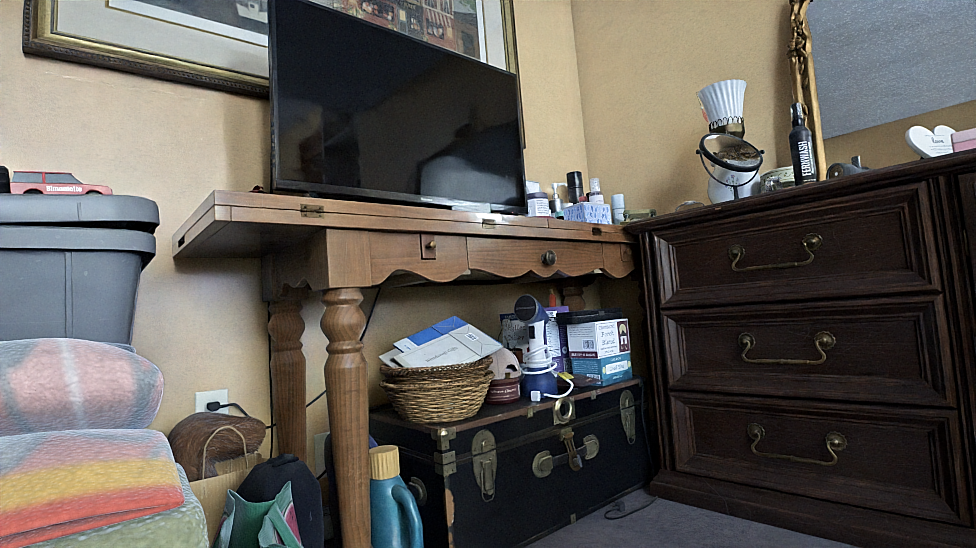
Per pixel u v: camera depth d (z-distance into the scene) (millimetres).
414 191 1212
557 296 1944
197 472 971
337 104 1100
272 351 1245
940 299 921
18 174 667
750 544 1067
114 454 349
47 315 656
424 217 1023
